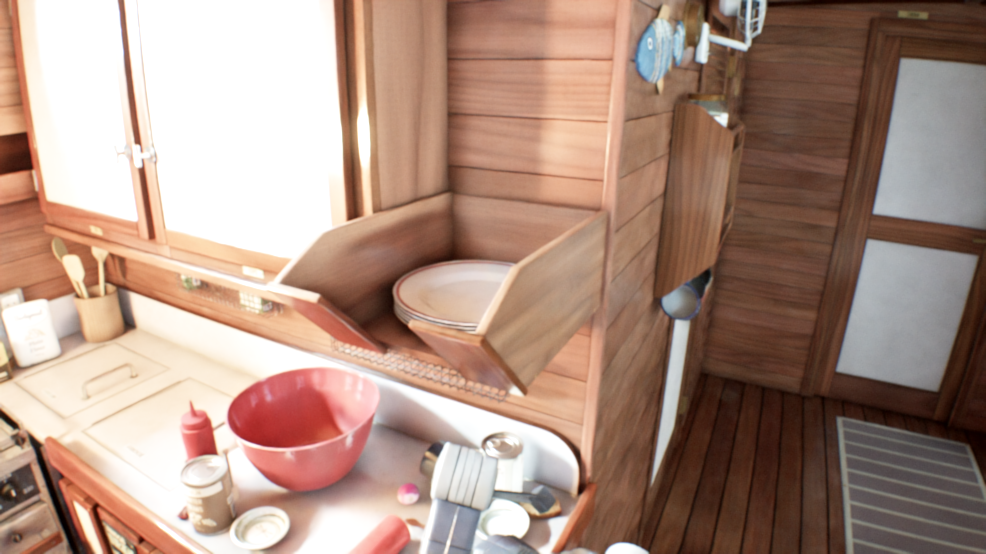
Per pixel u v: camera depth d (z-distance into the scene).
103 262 1.670
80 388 1.315
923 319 2.681
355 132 0.785
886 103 2.506
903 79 2.449
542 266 0.643
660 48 0.914
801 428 2.750
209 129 0.912
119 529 1.006
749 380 3.179
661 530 2.119
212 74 0.873
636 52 0.838
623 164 0.877
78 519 1.117
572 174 0.871
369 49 0.747
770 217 2.888
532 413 1.038
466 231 0.984
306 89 0.786
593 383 0.952
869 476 2.371
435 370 1.057
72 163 1.181
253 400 1.092
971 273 2.517
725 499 2.277
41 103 1.190
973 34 2.215
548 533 0.937
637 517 1.813
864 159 2.594
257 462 0.942
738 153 1.436
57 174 1.233
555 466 1.029
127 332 1.625
